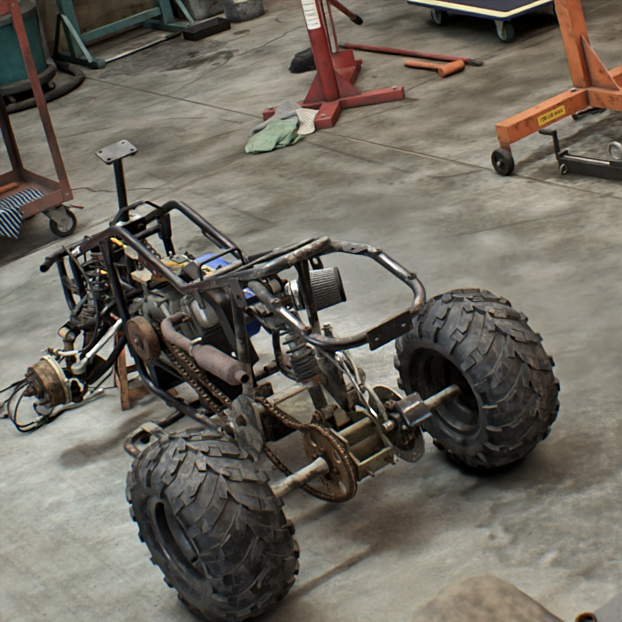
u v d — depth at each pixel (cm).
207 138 577.8
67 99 687.1
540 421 290.3
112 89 685.9
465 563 273.5
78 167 578.8
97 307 341.1
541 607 122.9
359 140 534.1
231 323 305.0
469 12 618.1
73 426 364.8
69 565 301.3
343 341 254.2
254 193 504.6
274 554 256.7
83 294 355.9
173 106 633.7
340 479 281.9
